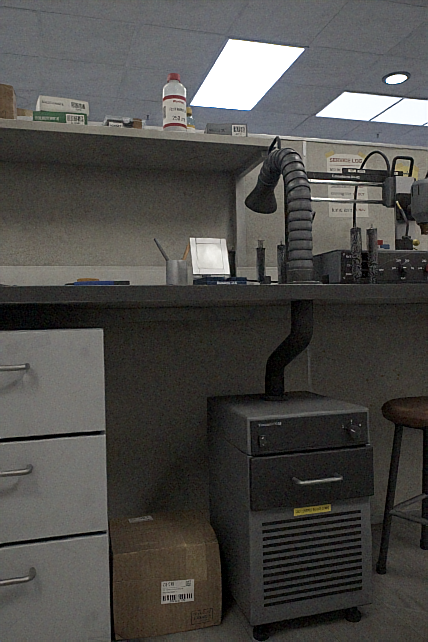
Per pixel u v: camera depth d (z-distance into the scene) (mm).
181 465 1673
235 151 1487
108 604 1036
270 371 1388
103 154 1486
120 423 1622
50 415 1007
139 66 4049
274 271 1701
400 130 5592
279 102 4789
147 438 1644
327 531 1223
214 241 1255
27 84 4310
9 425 988
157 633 1227
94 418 1029
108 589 1037
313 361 1797
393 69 4196
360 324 1845
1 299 966
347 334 1832
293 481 1177
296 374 1780
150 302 1138
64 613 1014
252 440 1171
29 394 997
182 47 3781
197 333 1688
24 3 3217
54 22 3428
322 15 3419
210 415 1456
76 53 3830
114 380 1617
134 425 1634
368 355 1854
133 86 4392
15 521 990
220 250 1254
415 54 3962
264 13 3382
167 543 1253
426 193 1452
